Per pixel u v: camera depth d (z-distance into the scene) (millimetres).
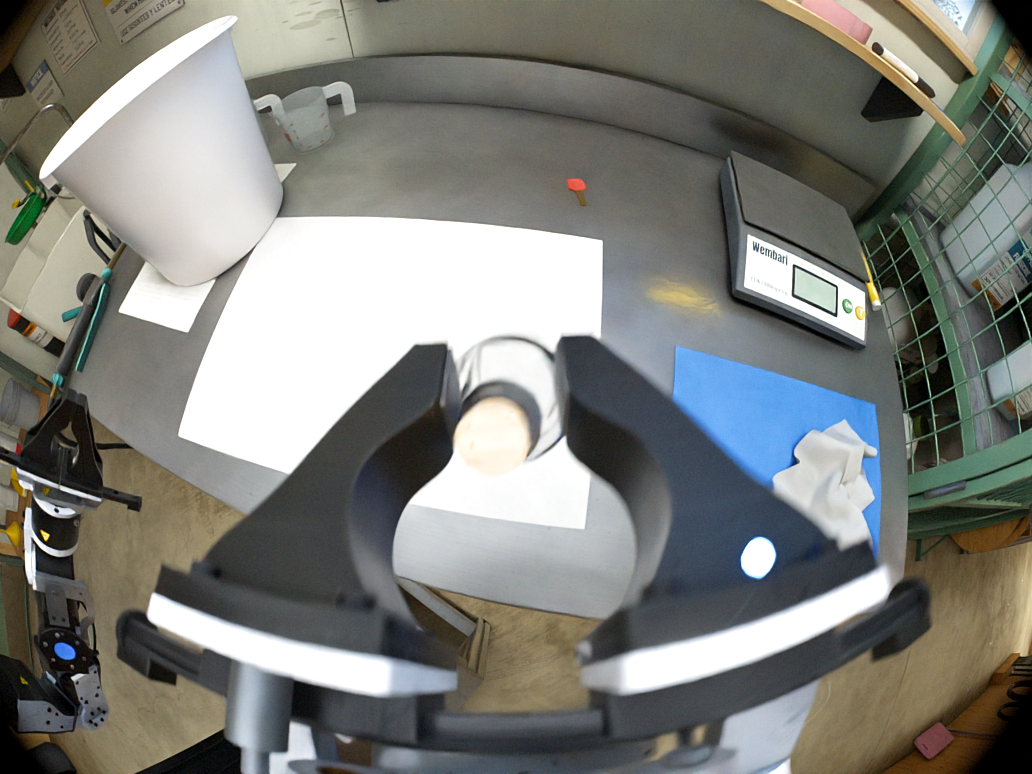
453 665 62
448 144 466
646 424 69
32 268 592
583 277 379
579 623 1006
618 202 426
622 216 417
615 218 415
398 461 75
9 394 756
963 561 902
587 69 418
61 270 529
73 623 127
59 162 122
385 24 393
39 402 934
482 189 428
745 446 314
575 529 290
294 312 360
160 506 1065
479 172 441
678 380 338
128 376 328
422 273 378
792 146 407
